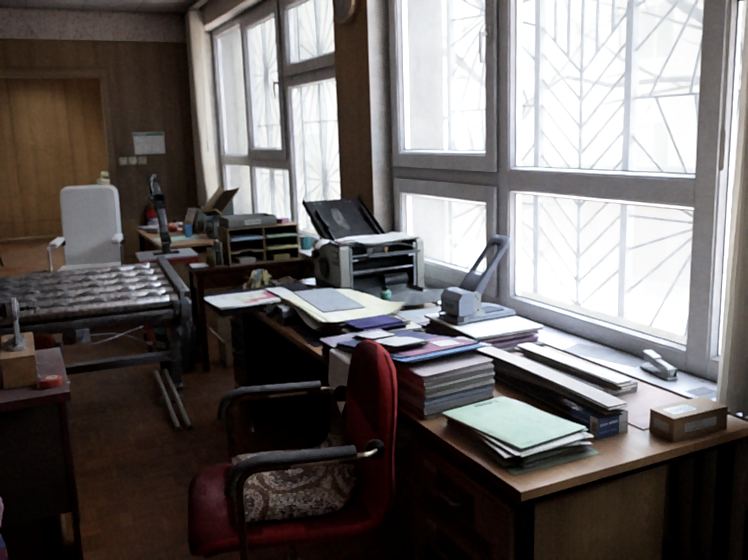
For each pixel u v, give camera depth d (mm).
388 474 1954
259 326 3920
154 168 7914
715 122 2242
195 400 4418
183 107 7944
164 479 3405
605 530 1964
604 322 2808
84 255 6567
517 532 1768
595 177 2733
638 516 2011
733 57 2190
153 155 7888
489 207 3335
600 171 2731
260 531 1906
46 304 3704
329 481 2050
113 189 6669
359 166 4305
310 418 3023
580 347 2765
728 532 2090
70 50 7389
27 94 11544
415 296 3351
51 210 11952
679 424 1914
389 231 4257
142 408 4315
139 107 7752
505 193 3248
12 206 11700
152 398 4477
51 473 2470
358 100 4219
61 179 11945
